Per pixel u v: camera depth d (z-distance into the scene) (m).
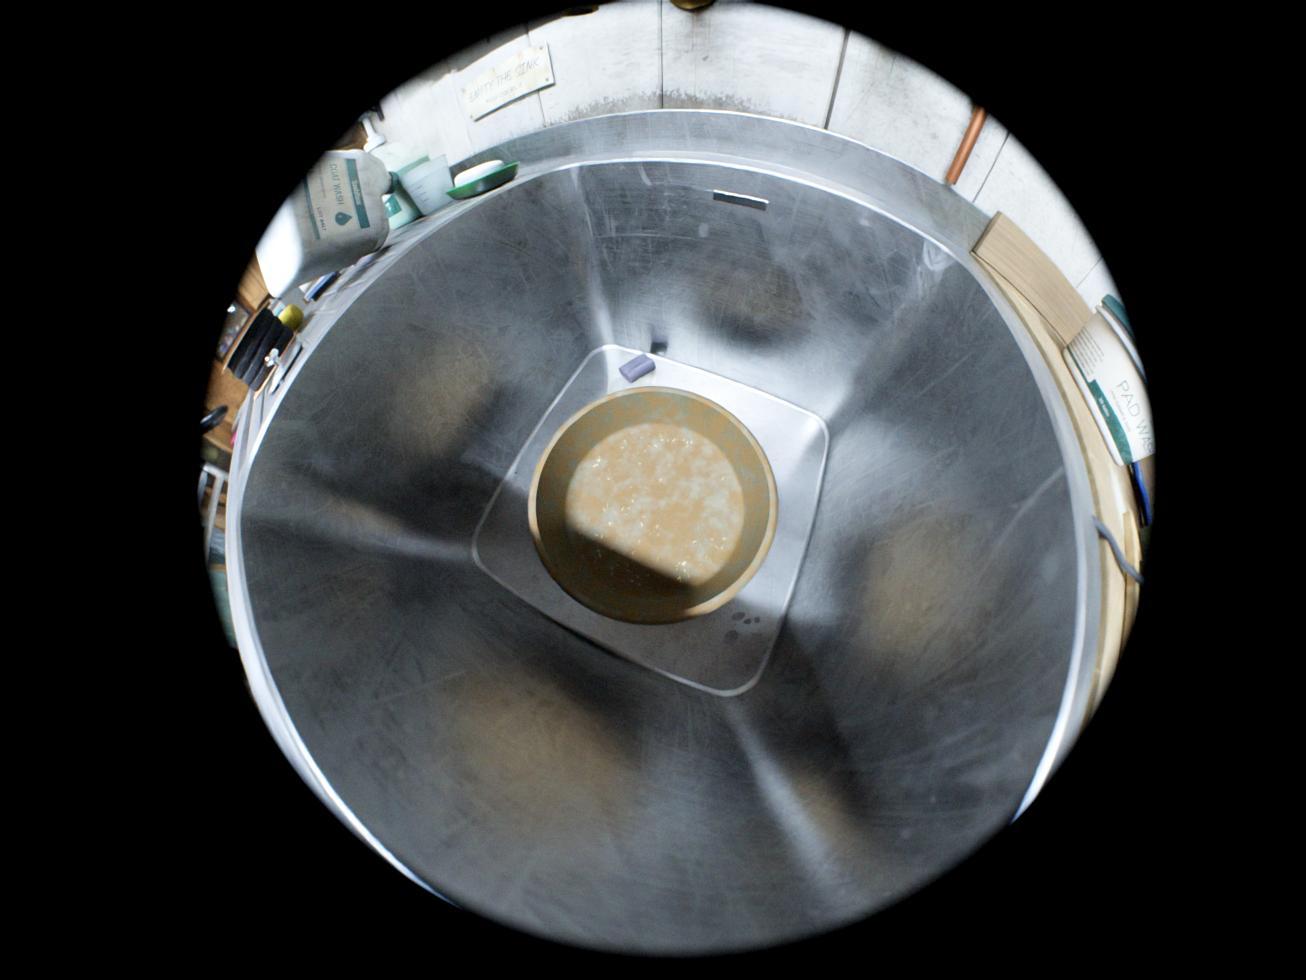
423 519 0.254
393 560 0.186
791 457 0.402
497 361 0.292
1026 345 0.080
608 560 0.339
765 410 0.432
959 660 0.080
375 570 0.149
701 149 0.193
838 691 0.158
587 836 0.054
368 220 0.117
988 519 0.098
